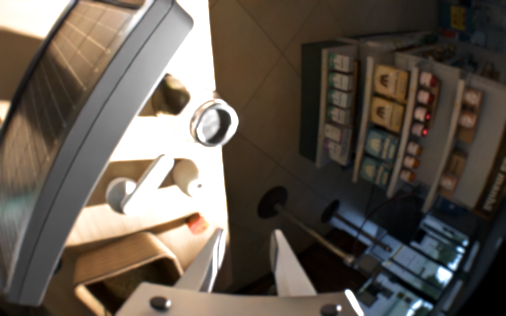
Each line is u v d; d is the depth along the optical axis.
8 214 0.225
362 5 2.204
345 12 2.095
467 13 3.025
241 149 1.910
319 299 0.069
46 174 0.168
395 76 1.381
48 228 0.179
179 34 0.200
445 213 5.050
